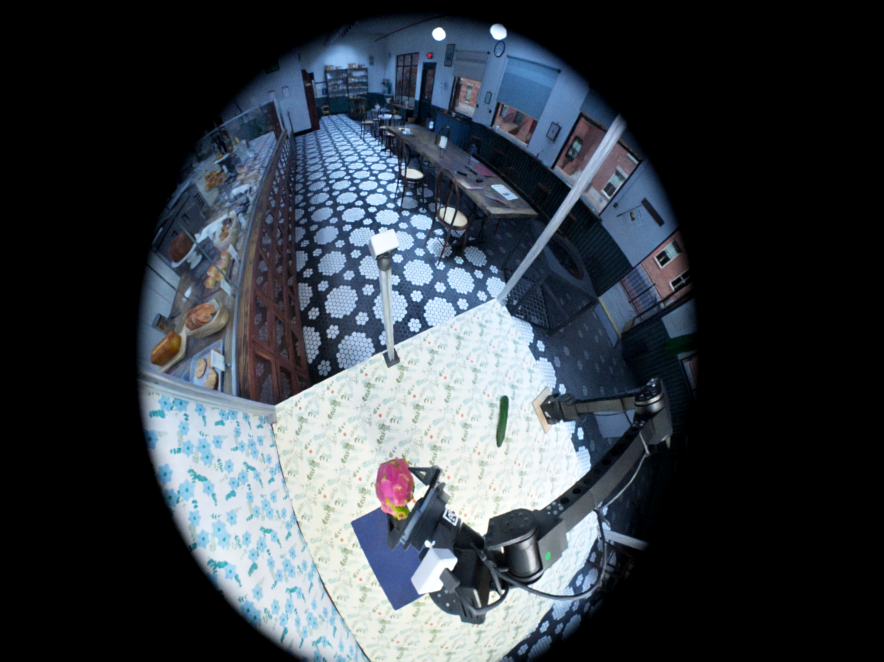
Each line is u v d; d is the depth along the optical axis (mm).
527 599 374
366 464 528
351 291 1638
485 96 2561
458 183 1390
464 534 188
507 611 357
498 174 3530
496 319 817
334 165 2742
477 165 1702
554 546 126
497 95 2314
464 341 744
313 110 3489
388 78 4923
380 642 286
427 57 2915
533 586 397
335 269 1713
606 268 2159
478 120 3128
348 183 2447
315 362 1346
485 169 1692
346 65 3946
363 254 1836
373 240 218
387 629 313
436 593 127
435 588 102
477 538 184
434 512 207
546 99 1609
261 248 835
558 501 169
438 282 1829
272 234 1043
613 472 147
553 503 170
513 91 1990
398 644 290
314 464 497
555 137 1918
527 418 660
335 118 5103
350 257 1798
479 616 93
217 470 229
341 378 616
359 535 437
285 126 1881
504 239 2396
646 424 154
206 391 248
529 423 653
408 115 5038
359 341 1470
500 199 1376
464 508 513
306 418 544
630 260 1686
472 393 667
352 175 2582
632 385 1881
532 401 687
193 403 221
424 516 206
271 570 226
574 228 2482
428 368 678
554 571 418
